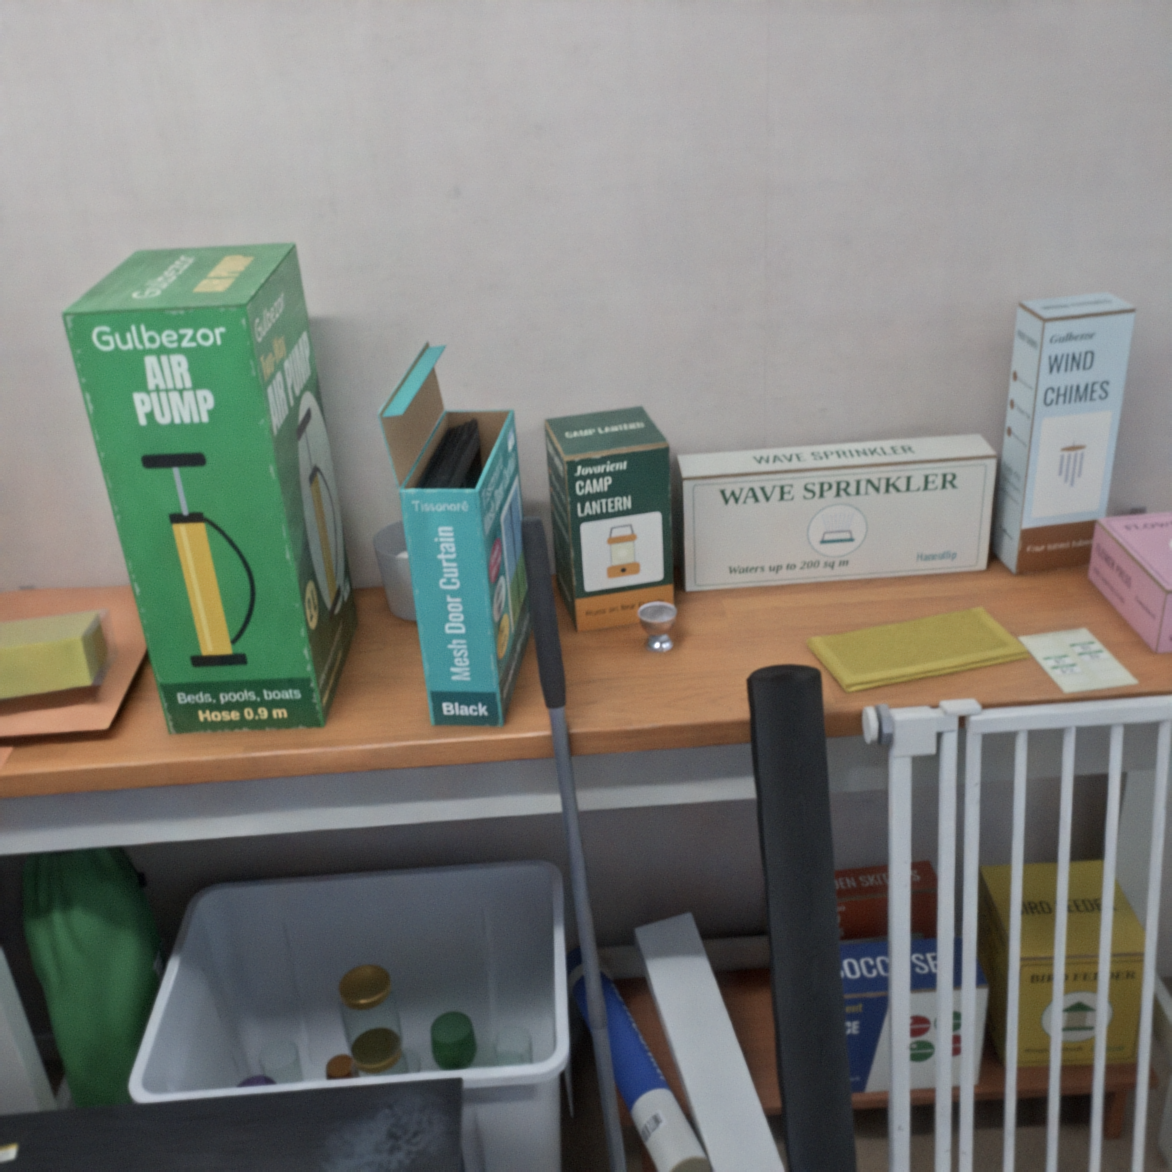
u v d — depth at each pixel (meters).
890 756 1.545
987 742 1.626
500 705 1.549
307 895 2.070
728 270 1.712
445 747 1.550
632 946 2.215
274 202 1.647
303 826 1.641
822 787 1.494
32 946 1.812
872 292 1.735
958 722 1.565
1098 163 1.670
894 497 1.774
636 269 1.706
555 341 1.747
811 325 1.752
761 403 1.801
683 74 1.597
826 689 1.594
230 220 1.655
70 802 1.608
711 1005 2.011
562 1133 2.121
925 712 1.522
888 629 1.688
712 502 1.766
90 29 1.546
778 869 1.519
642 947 2.070
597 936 2.246
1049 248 1.718
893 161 1.657
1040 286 1.741
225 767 1.550
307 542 1.542
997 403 1.817
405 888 2.072
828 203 1.677
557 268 1.701
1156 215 1.704
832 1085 1.566
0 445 1.782
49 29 1.545
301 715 1.575
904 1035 1.648
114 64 1.565
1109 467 1.757
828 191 1.670
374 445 1.805
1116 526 1.733
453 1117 1.618
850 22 1.578
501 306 1.721
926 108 1.629
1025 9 1.581
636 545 1.706
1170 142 1.662
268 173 1.630
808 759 1.479
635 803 1.647
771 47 1.586
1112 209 1.698
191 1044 1.923
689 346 1.758
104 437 1.407
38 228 1.650
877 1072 1.970
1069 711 1.524
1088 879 2.047
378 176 1.637
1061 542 1.801
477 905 2.092
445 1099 1.643
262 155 1.620
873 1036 1.934
